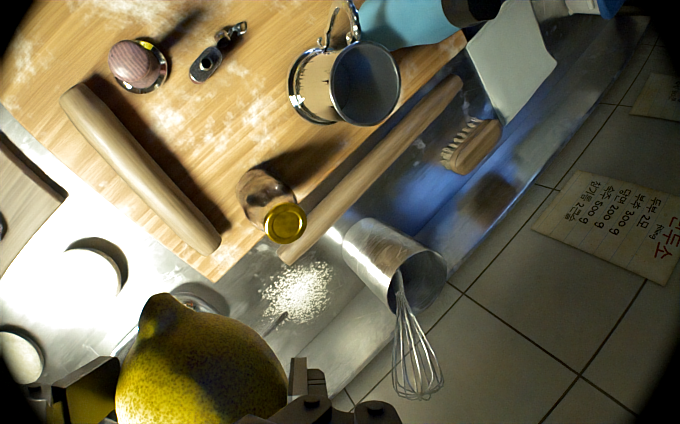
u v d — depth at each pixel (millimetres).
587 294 399
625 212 432
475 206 591
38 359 378
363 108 402
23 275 358
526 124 658
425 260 518
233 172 416
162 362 111
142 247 419
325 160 468
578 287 412
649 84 544
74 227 374
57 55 293
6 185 310
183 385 106
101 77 320
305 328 585
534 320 420
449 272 529
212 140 393
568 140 571
